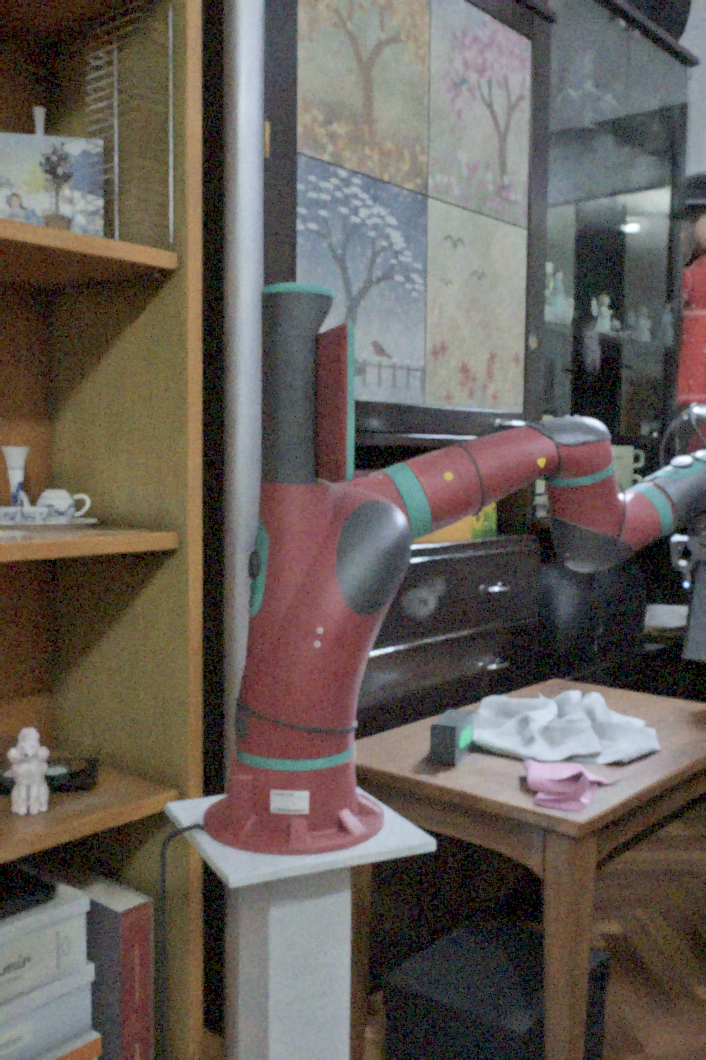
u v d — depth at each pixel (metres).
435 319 1.858
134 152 1.494
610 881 2.450
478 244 1.948
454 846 1.988
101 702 1.618
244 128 1.420
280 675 1.106
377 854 1.098
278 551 1.118
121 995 1.486
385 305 1.748
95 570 1.610
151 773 1.543
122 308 1.531
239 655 1.476
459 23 1.862
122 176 1.515
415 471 1.365
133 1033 1.507
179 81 1.422
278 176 1.530
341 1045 1.177
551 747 1.570
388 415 1.761
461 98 1.880
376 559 1.115
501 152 1.989
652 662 2.636
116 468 1.561
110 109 1.525
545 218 2.114
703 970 2.027
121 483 1.555
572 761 1.524
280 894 1.129
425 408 1.840
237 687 1.480
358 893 1.555
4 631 1.632
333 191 1.633
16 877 1.492
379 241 1.726
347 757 1.150
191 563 1.465
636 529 1.514
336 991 1.169
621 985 1.966
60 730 1.698
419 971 1.613
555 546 1.521
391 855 1.106
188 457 1.450
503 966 1.631
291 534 1.115
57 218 1.349
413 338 1.812
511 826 1.372
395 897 1.852
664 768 1.494
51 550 1.312
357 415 1.699
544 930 1.332
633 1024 1.831
